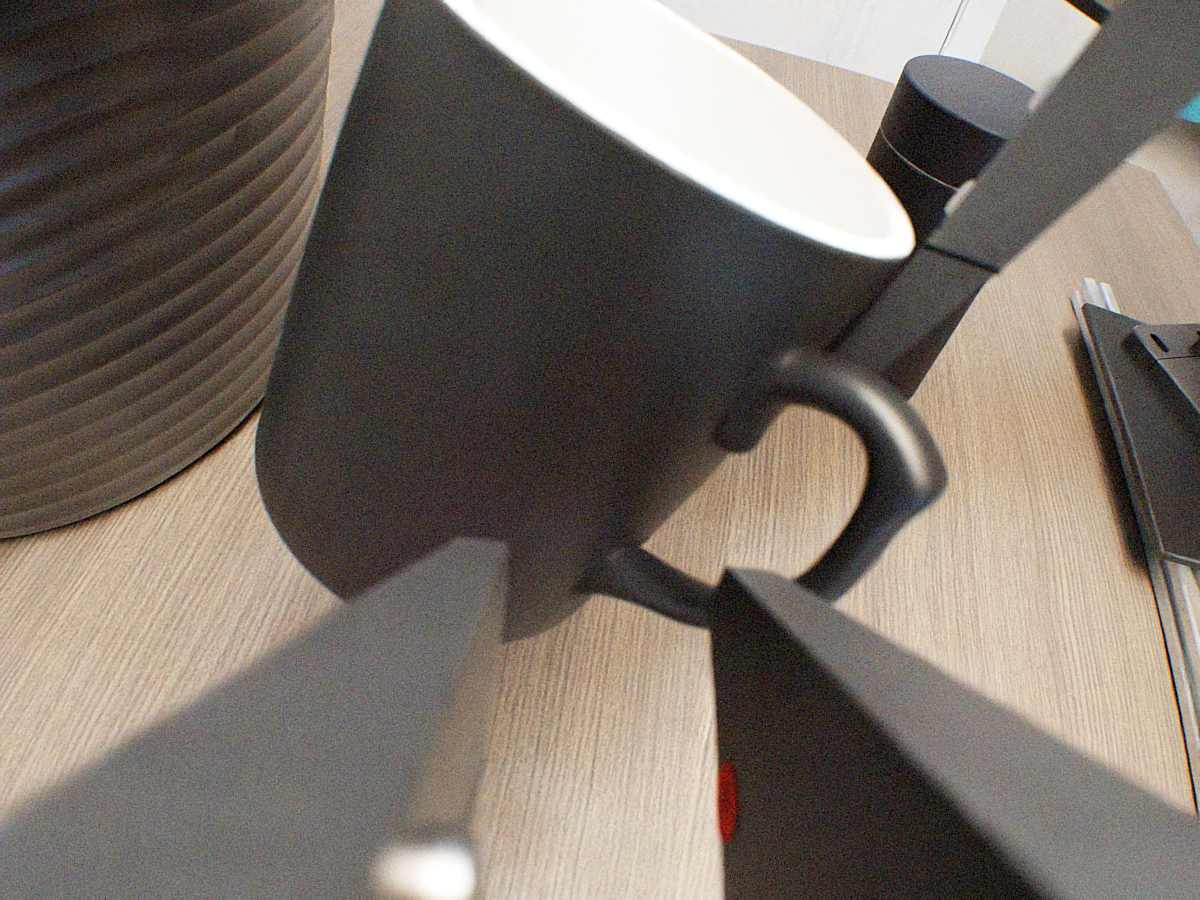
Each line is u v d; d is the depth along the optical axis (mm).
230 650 255
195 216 211
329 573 123
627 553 123
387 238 87
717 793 82
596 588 124
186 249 216
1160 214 601
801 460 352
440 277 85
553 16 125
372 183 87
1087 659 305
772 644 71
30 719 225
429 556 79
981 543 337
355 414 102
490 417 94
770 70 634
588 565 122
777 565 314
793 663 64
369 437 103
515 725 256
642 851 235
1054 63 1249
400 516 109
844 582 94
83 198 172
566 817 239
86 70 149
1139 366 403
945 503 349
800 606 76
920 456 86
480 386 91
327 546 119
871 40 1313
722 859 77
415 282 87
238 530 285
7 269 169
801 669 62
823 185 127
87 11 139
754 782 70
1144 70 74
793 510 333
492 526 108
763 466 347
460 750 53
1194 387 384
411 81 78
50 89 145
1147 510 334
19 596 251
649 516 118
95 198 175
